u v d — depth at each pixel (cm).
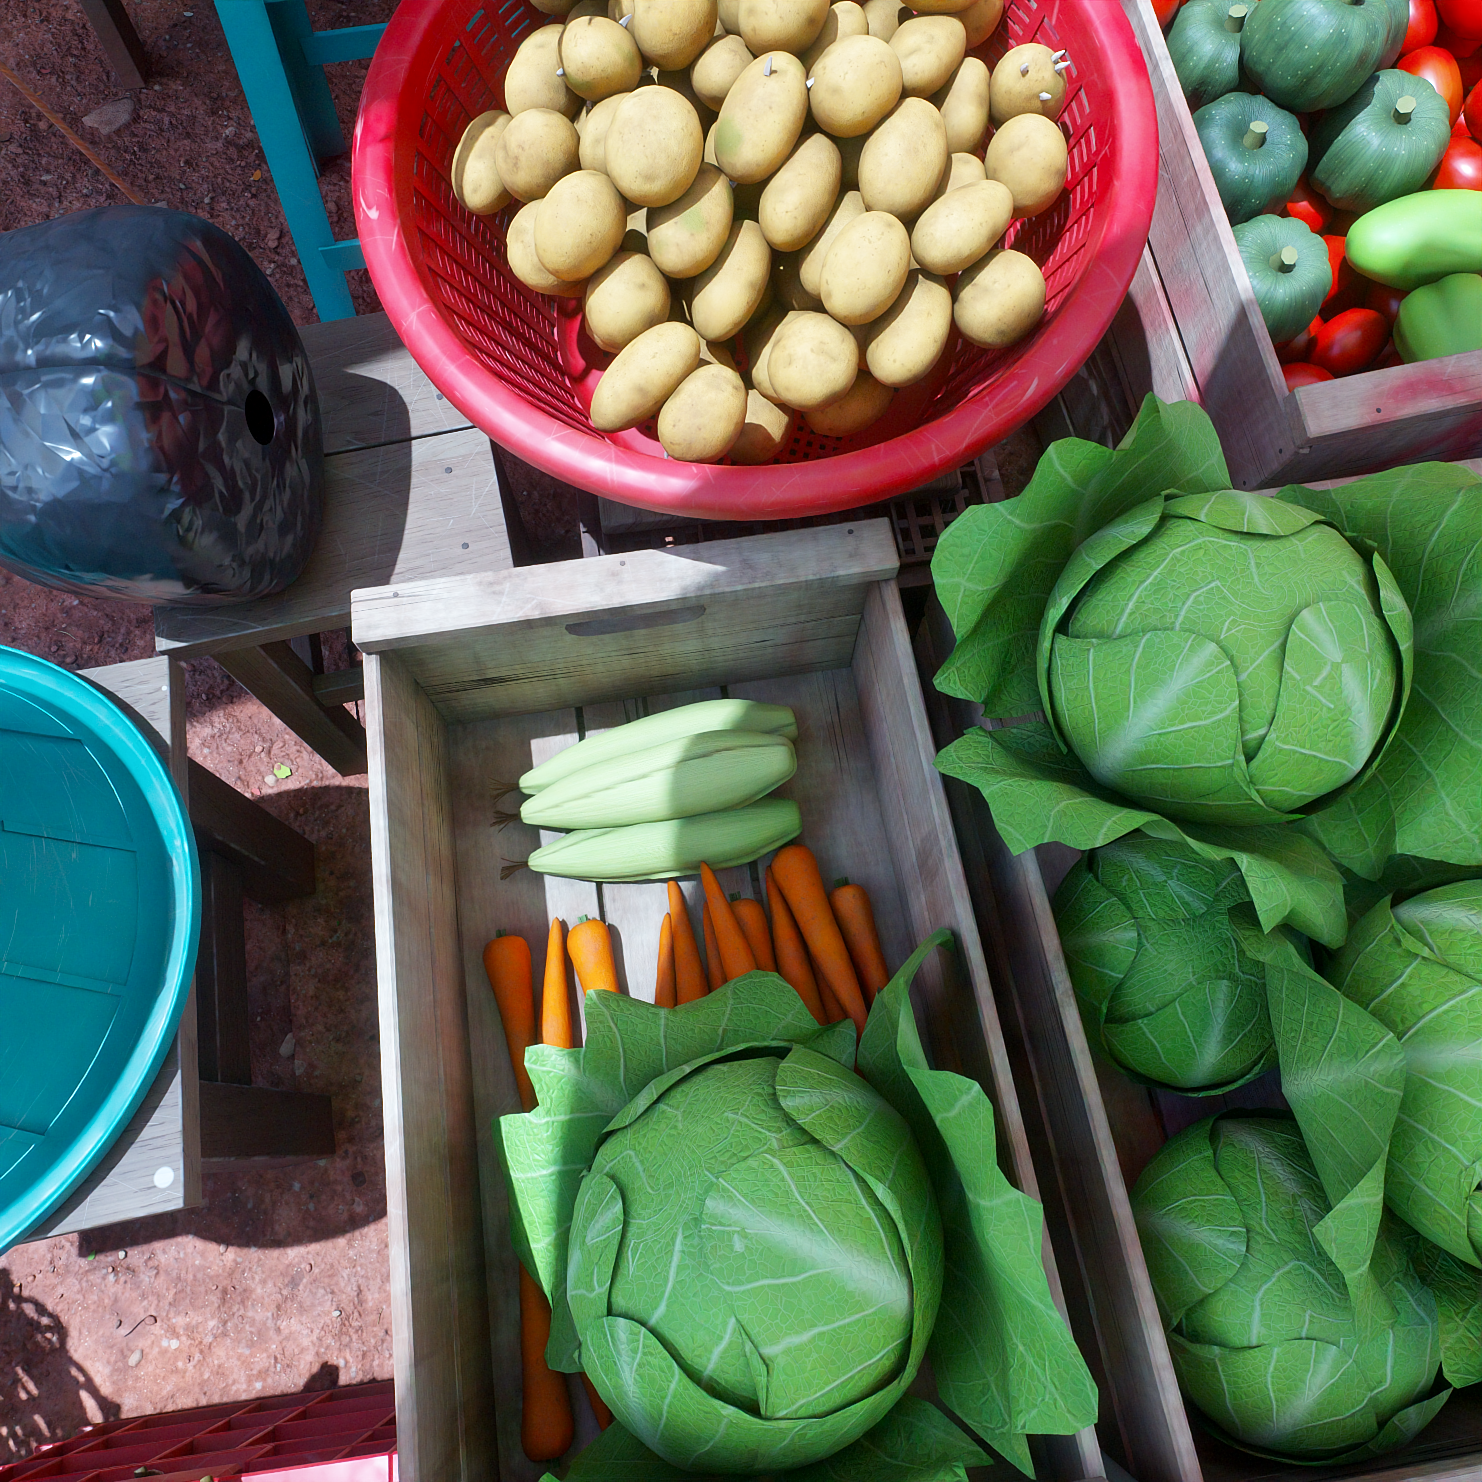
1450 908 60.6
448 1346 67.9
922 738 73.3
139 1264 99.8
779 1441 56.2
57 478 63.1
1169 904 72.9
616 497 68.2
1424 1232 59.5
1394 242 90.0
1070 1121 69.0
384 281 70.6
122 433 62.4
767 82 67.9
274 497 74.6
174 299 65.2
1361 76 86.9
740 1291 56.1
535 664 85.8
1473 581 61.7
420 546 84.2
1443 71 94.1
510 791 90.5
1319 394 79.9
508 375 76.4
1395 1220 66.0
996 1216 55.5
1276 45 86.2
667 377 69.7
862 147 73.1
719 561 75.3
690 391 69.8
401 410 88.4
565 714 94.9
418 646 79.9
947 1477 56.5
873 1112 63.3
